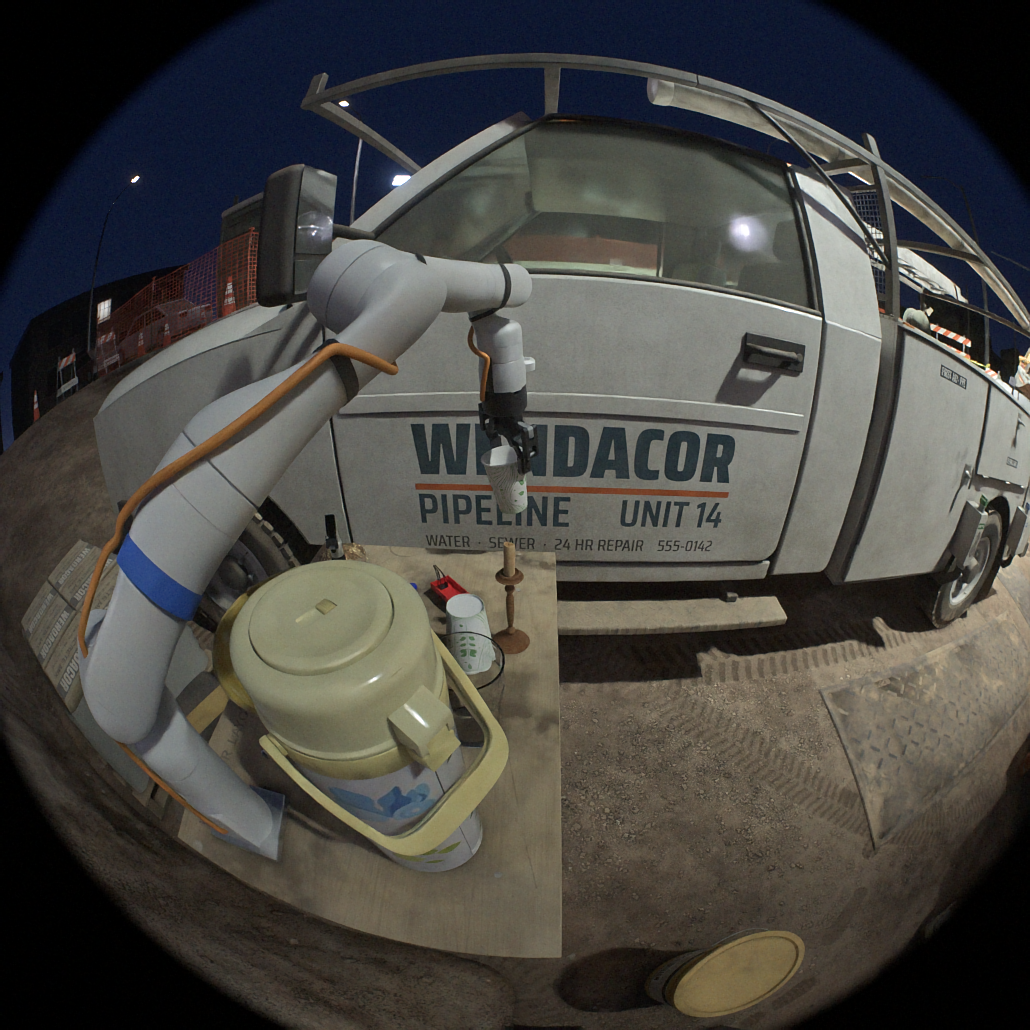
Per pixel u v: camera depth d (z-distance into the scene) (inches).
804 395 39.95
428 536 48.76
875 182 26.62
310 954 12.65
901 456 41.17
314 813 14.83
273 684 6.77
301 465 44.91
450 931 10.11
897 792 32.02
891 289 33.86
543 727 21.57
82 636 5.69
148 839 15.68
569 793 45.06
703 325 37.34
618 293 36.32
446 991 13.85
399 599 9.38
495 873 13.50
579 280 35.86
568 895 31.46
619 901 30.16
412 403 41.33
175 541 8.21
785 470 44.20
